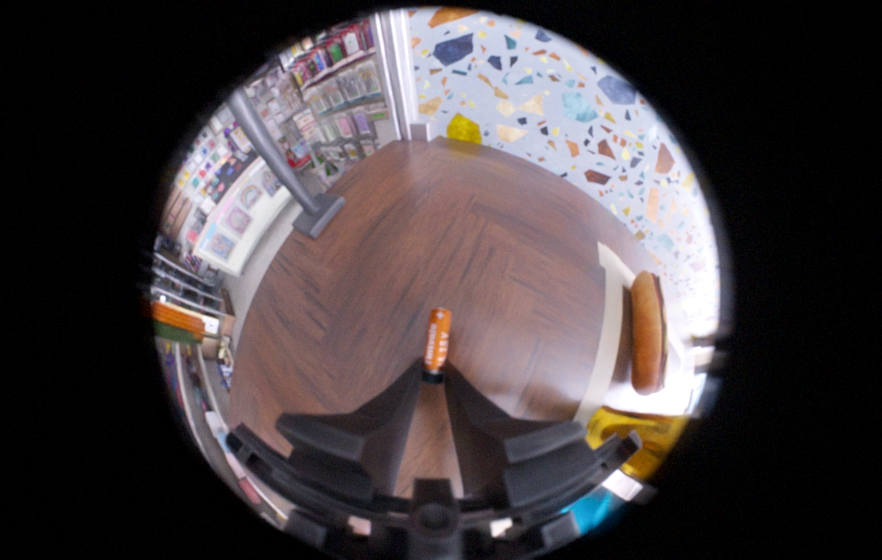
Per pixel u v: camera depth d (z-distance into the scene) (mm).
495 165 176
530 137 148
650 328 64
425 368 92
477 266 126
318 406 92
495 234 135
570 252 129
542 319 110
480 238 134
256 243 1261
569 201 155
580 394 86
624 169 82
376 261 131
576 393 87
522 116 122
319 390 97
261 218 1197
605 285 116
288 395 93
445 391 83
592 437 59
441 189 157
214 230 569
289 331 113
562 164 156
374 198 158
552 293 116
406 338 110
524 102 99
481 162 178
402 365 105
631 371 77
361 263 131
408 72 91
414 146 201
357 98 368
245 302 1073
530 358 102
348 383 100
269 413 83
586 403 82
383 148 207
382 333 112
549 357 100
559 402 87
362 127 540
